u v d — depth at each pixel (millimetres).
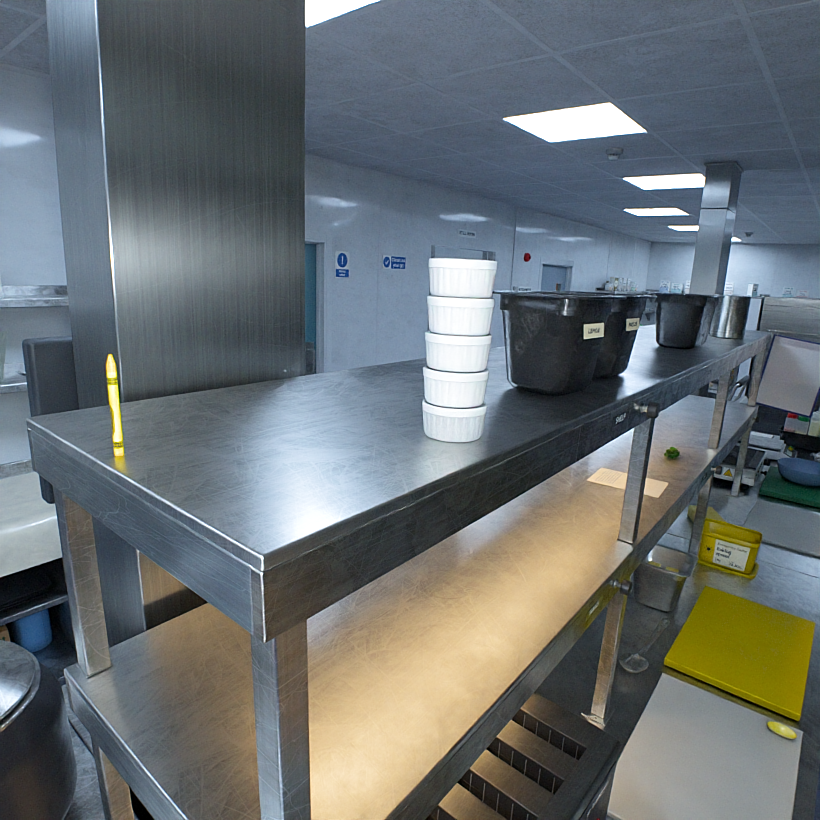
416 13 1620
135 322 698
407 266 4736
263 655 374
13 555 1896
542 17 1607
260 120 783
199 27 688
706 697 1229
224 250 778
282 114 809
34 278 2308
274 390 776
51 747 815
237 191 776
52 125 2250
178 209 714
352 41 1842
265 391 768
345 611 821
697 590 1696
